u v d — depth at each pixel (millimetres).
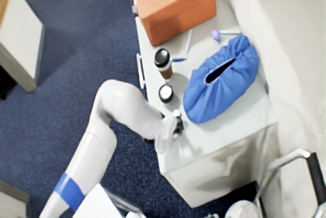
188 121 843
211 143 787
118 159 1789
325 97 397
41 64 2584
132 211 1394
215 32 911
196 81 802
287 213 828
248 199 1402
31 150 2118
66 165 1916
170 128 619
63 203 388
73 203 398
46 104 2285
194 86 806
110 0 2596
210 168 935
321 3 328
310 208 575
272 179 984
